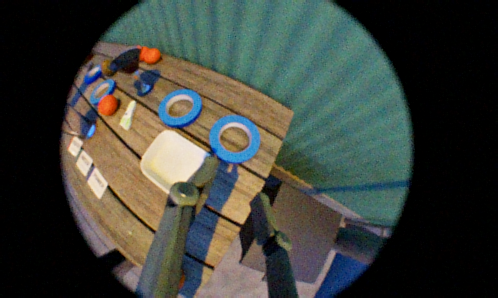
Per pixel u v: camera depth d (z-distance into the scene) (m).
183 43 0.325
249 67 0.331
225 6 0.183
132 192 0.224
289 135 0.500
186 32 0.286
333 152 0.427
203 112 0.315
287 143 0.581
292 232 0.381
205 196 0.057
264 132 0.319
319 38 0.168
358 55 0.144
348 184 0.532
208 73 0.368
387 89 0.141
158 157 0.259
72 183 0.186
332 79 0.226
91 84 0.302
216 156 0.281
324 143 0.418
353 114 0.249
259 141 0.288
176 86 0.335
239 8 0.179
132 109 0.280
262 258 0.339
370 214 0.654
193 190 0.054
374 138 0.252
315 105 0.314
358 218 0.849
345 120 0.283
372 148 0.288
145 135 0.272
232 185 0.265
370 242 0.257
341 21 0.115
